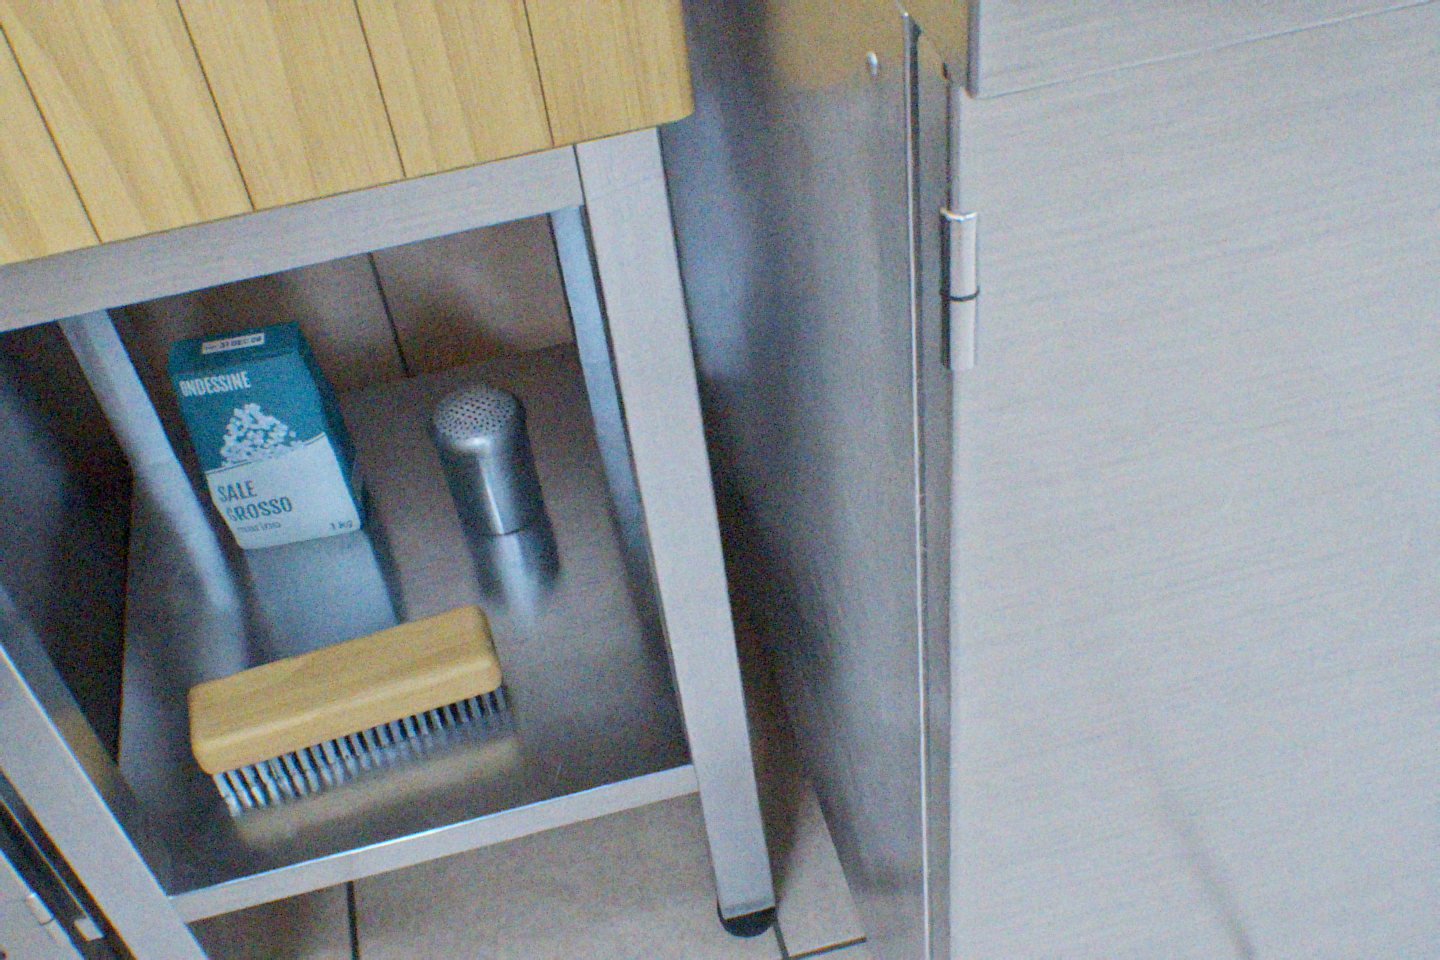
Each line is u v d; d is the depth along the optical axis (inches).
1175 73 16.31
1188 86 16.46
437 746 41.08
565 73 25.47
